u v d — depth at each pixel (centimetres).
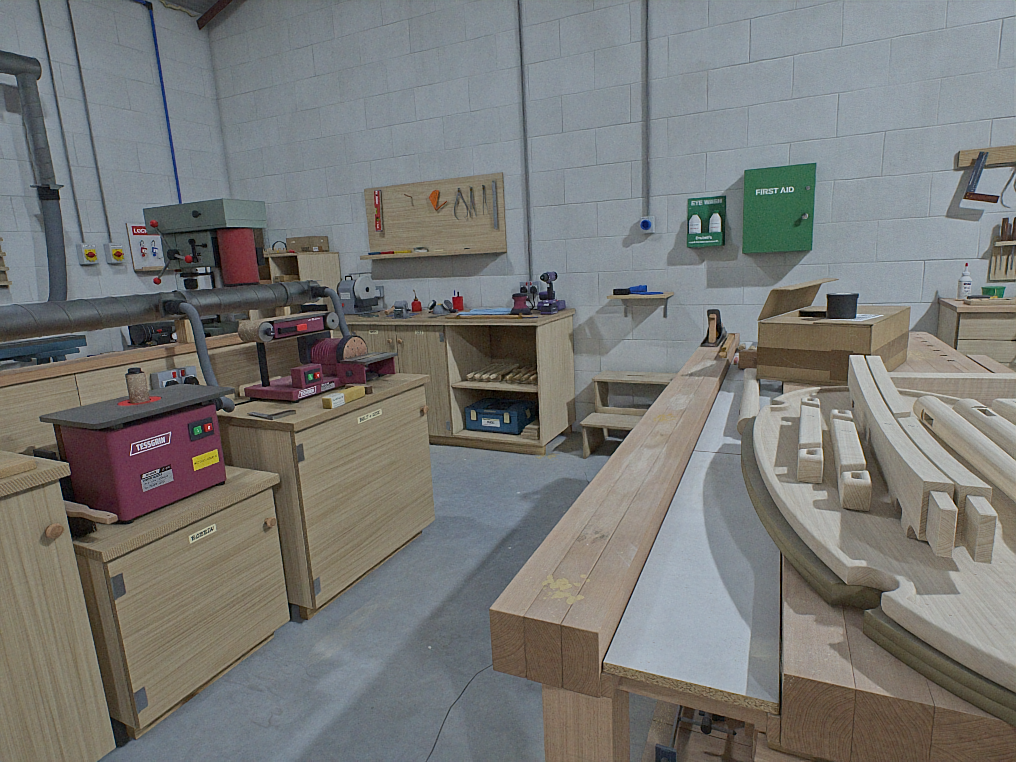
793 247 330.6
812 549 67.6
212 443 182.7
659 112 360.8
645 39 356.0
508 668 66.4
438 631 206.6
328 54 455.5
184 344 218.5
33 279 398.0
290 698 178.3
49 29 399.8
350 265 487.2
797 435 105.6
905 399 125.1
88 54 421.9
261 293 247.8
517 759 152.6
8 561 130.7
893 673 52.9
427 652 195.9
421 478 266.0
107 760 158.9
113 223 442.1
